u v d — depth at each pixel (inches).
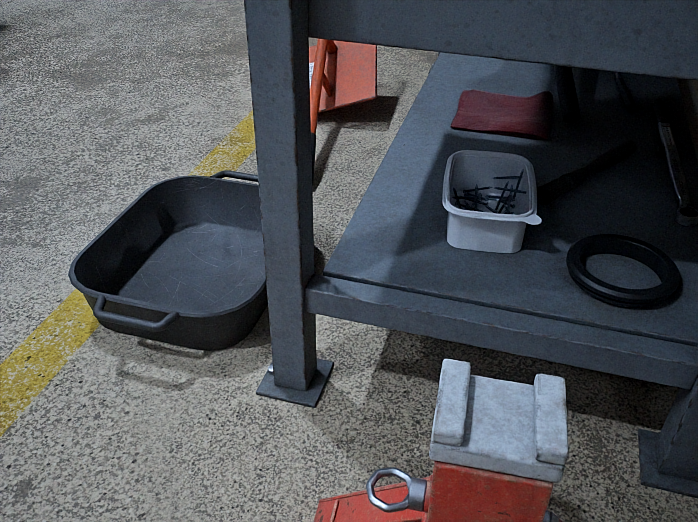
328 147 62.96
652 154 46.68
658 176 44.23
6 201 54.55
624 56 25.61
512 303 33.72
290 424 36.90
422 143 47.49
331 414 37.50
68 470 34.35
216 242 50.23
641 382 39.82
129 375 39.61
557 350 32.17
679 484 33.99
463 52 27.18
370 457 35.25
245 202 50.55
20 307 44.27
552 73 58.38
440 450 17.20
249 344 41.83
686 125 50.46
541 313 33.25
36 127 65.24
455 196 39.45
